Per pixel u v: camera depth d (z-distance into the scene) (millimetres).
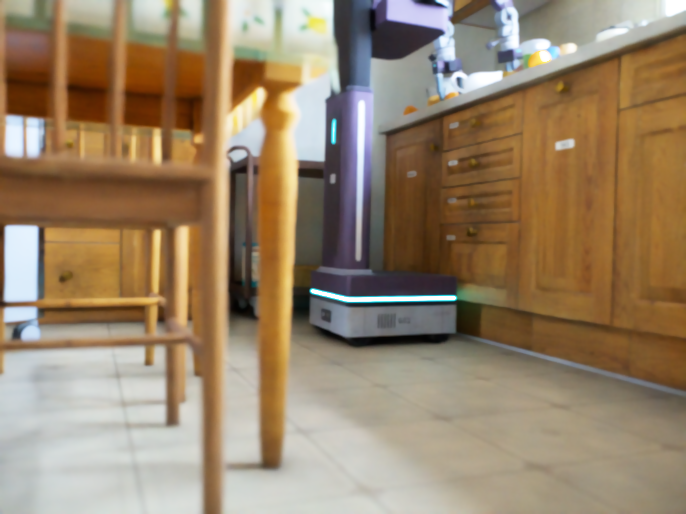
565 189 1839
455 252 2389
